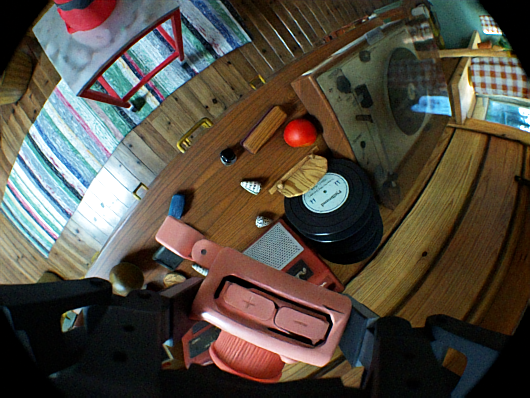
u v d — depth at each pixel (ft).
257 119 1.122
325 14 3.073
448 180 1.208
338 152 1.261
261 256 1.212
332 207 1.036
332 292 0.225
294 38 3.115
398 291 1.008
